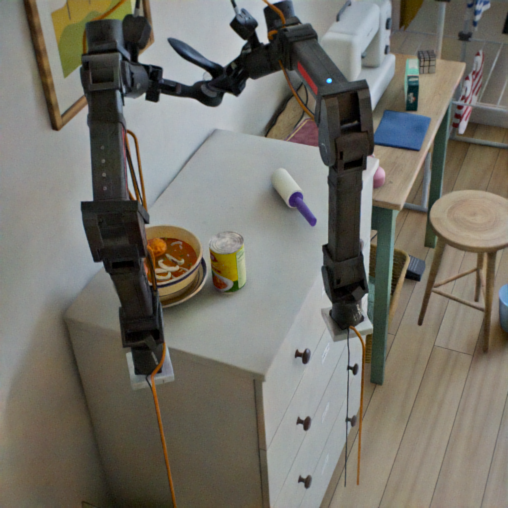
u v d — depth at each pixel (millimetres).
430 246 3356
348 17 2552
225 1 2196
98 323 1704
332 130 1377
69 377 1841
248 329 1665
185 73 2065
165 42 1938
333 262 1543
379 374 2795
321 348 1991
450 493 2488
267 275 1786
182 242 1798
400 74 2872
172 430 1826
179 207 1994
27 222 1579
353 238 1525
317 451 2184
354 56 2465
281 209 1964
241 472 1811
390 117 2638
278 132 2631
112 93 1268
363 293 1594
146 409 1820
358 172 1439
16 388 1658
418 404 2753
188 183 2069
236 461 1794
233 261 1701
